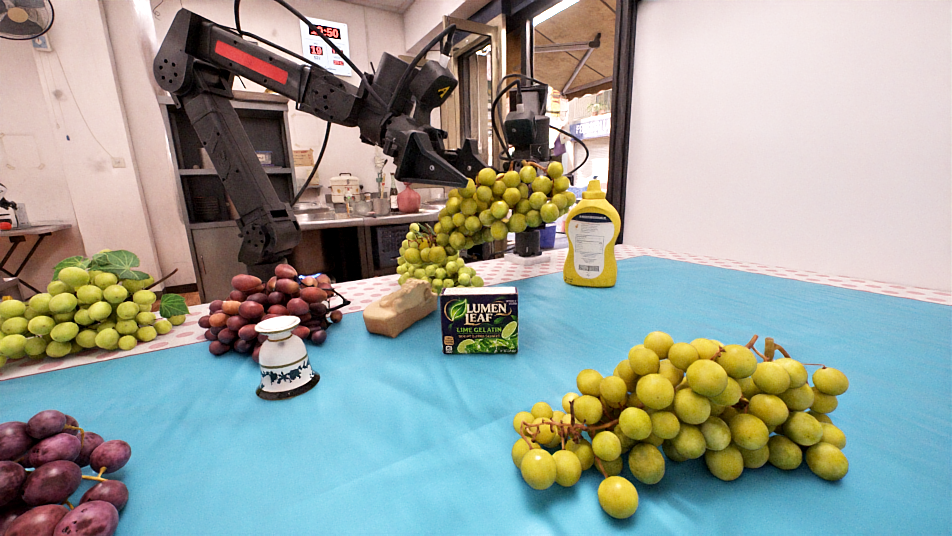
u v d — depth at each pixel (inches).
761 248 31.74
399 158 16.65
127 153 121.64
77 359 17.06
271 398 13.25
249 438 11.27
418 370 15.21
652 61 37.53
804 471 9.34
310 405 12.94
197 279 94.14
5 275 115.71
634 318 20.20
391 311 18.63
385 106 18.62
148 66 124.49
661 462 8.60
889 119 24.20
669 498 8.71
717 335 17.68
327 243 90.72
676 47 35.31
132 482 9.60
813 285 25.20
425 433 11.32
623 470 9.62
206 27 20.19
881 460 9.57
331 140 159.30
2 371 16.01
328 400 13.22
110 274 18.12
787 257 30.23
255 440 11.18
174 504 8.90
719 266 31.55
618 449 8.83
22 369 16.16
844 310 20.37
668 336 9.67
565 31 181.26
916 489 8.62
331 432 11.47
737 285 25.75
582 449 9.39
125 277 18.36
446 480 9.48
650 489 8.99
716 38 32.28
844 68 25.68
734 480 9.16
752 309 21.00
